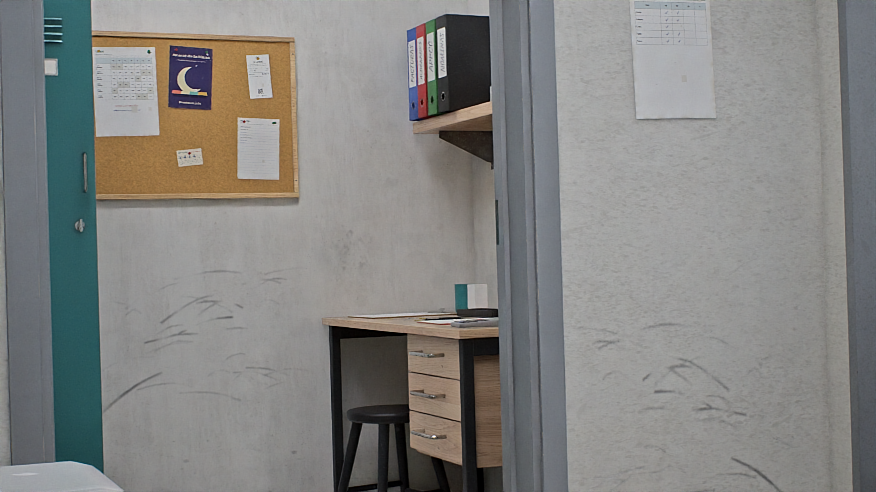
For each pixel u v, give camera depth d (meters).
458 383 3.829
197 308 4.706
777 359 3.206
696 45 3.135
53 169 4.041
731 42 3.173
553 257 2.970
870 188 3.182
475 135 4.904
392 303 4.979
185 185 4.689
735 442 3.157
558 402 2.969
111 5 4.612
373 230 4.956
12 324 2.538
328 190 4.894
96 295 4.082
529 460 2.971
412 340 4.139
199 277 4.711
